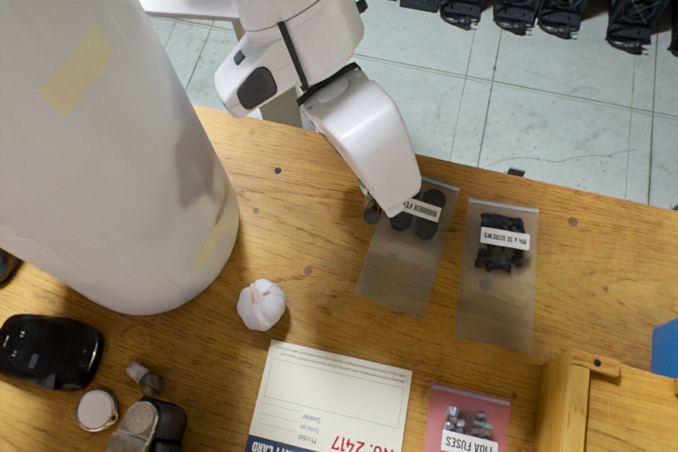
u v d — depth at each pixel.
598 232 0.582
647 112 1.608
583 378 0.445
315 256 0.593
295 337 0.562
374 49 1.756
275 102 1.169
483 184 0.612
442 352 0.547
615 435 0.436
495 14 1.730
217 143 0.654
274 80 0.396
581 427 0.431
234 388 0.547
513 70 1.693
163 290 0.529
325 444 0.519
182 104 0.432
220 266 0.586
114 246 0.422
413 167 0.396
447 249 0.586
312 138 0.648
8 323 0.573
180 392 0.549
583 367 0.448
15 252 0.411
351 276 0.582
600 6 1.762
